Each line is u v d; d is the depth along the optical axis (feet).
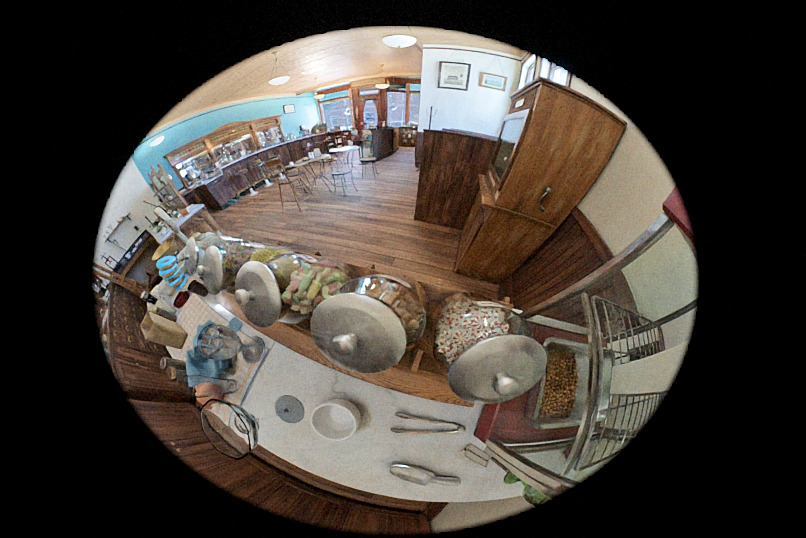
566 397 0.673
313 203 8.037
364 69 6.751
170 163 4.841
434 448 0.735
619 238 1.134
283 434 0.733
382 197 8.203
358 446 0.744
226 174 7.697
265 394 0.918
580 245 1.937
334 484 1.562
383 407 0.942
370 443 0.765
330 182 9.106
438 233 6.382
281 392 0.949
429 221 6.753
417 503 1.192
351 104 15.221
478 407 0.913
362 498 1.303
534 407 0.604
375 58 4.405
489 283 4.986
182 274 1.406
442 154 4.045
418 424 0.861
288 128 14.961
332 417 0.856
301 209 7.704
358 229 6.499
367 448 0.738
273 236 6.413
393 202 7.855
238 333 1.201
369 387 1.029
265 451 1.888
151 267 4.448
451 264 5.428
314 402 0.933
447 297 1.140
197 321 1.216
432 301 1.164
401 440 0.785
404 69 7.056
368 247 5.867
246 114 8.319
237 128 8.903
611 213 1.233
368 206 7.616
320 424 0.732
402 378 1.041
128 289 2.585
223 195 8.313
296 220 7.076
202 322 1.218
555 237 2.683
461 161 4.063
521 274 3.844
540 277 2.986
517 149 1.717
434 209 6.119
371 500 1.269
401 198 8.136
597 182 1.389
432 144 3.828
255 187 10.749
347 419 0.860
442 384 1.009
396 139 15.721
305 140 12.373
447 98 6.012
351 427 0.782
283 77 3.042
